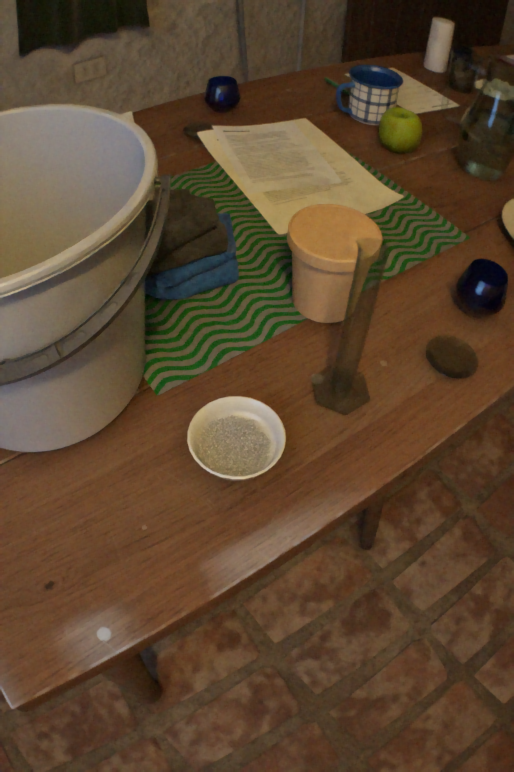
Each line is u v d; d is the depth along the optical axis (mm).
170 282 664
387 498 1375
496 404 625
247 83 1077
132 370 555
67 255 364
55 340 409
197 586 480
